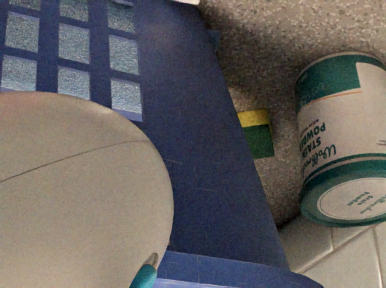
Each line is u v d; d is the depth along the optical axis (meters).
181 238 0.371
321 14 0.529
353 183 0.539
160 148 0.400
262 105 0.649
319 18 0.534
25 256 0.097
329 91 0.561
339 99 0.554
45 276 0.100
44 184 0.103
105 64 0.418
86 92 0.598
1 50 0.390
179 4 0.491
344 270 0.761
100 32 0.432
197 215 0.385
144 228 0.124
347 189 0.549
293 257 0.867
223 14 0.529
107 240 0.113
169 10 0.477
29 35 0.524
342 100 0.552
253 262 0.386
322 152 0.547
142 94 0.418
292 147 0.723
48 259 0.100
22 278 0.096
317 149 0.553
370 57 0.572
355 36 0.555
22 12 0.414
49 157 0.106
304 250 0.844
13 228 0.096
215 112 0.443
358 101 0.548
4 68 0.561
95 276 0.110
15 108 0.112
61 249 0.102
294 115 0.665
